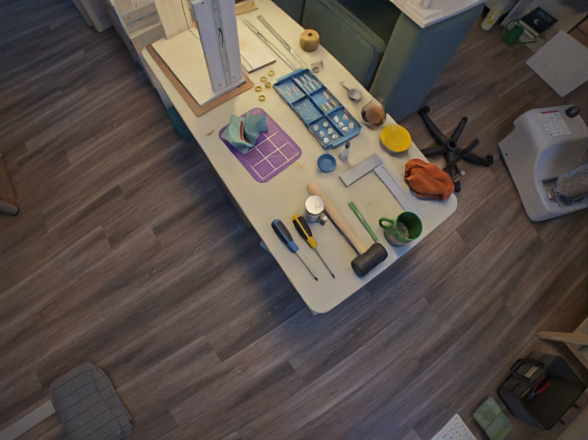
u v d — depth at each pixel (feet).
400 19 3.497
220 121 3.203
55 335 4.723
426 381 4.729
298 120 3.231
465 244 5.435
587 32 5.976
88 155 5.723
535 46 6.988
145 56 3.472
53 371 4.546
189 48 3.417
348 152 3.009
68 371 4.411
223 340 4.864
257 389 4.658
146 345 4.780
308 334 4.934
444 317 5.047
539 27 6.809
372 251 2.694
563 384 4.483
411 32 3.472
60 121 5.955
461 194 5.723
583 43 6.096
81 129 5.898
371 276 2.796
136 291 5.025
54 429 4.285
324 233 2.896
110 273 5.089
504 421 4.515
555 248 5.471
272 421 4.513
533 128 5.018
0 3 6.990
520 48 7.121
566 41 6.233
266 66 3.439
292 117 3.240
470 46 7.006
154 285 5.068
